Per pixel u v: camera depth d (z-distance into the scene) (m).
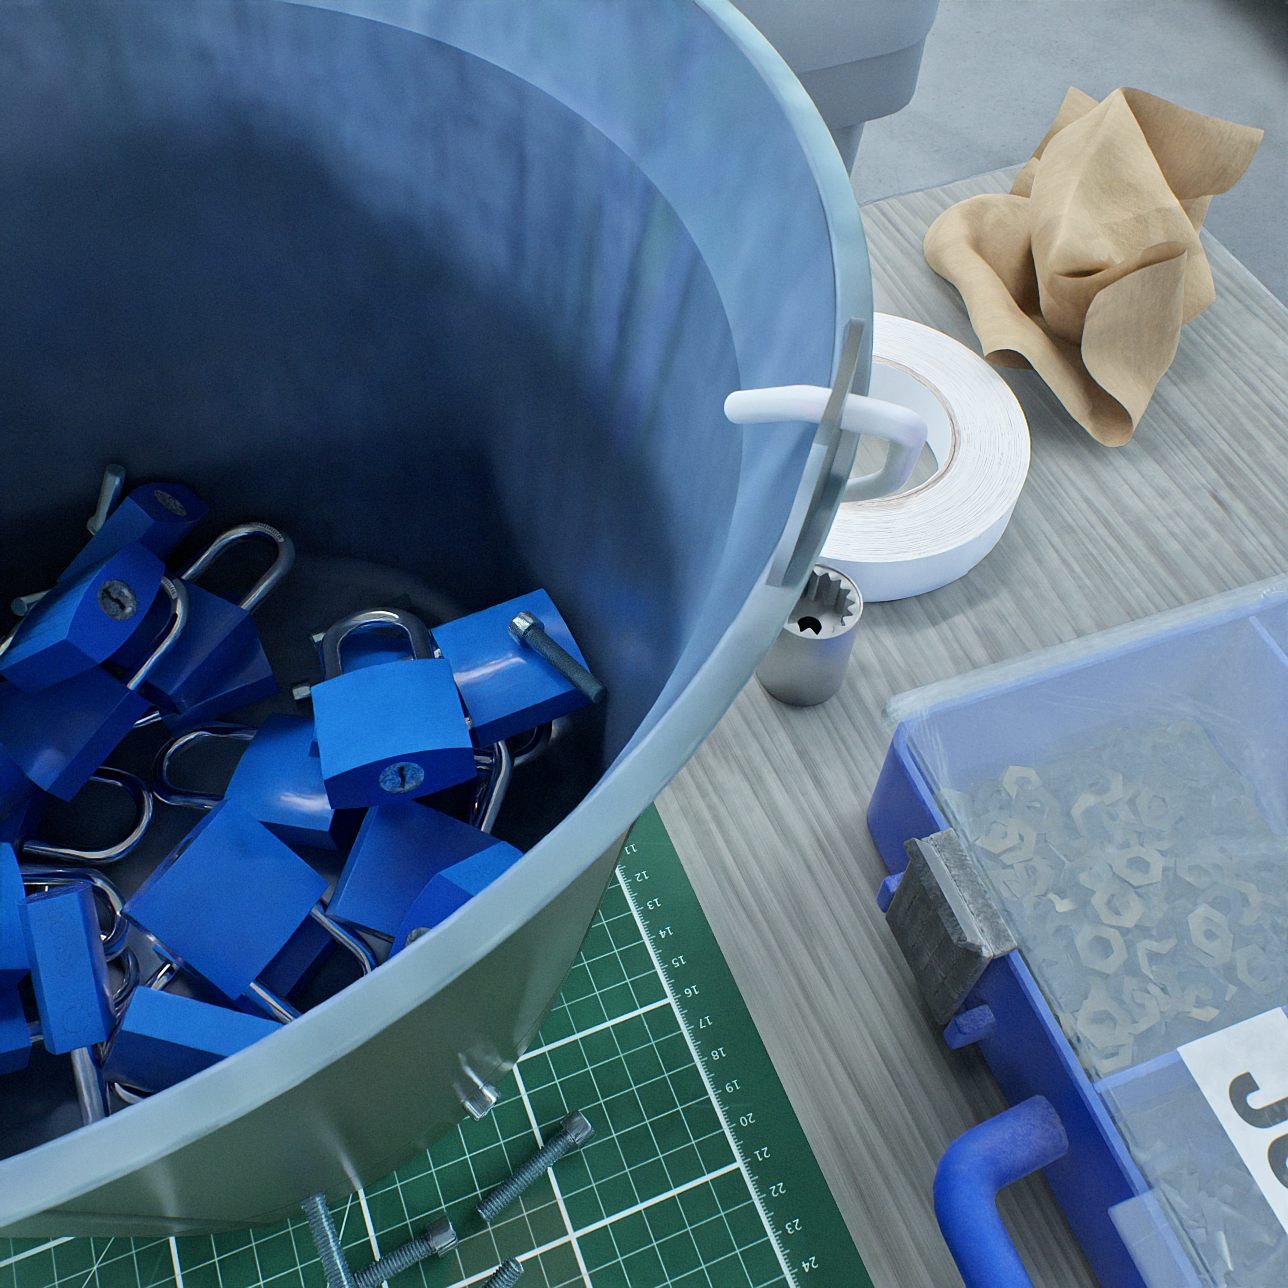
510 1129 0.356
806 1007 0.382
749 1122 0.358
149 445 0.416
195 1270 0.335
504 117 0.311
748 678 0.163
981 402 0.497
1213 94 2.071
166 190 0.358
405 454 0.413
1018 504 0.498
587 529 0.364
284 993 0.357
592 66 0.285
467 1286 0.333
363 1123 0.249
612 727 0.370
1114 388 0.504
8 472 0.399
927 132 1.999
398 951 0.322
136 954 0.372
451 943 0.141
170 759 0.410
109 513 0.412
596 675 0.384
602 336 0.320
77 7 0.322
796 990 0.385
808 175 0.226
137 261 0.372
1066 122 0.591
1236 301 0.570
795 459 0.195
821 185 0.222
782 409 0.181
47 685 0.365
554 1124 0.357
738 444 0.238
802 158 0.228
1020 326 0.499
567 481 0.365
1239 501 0.501
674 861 0.404
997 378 0.504
